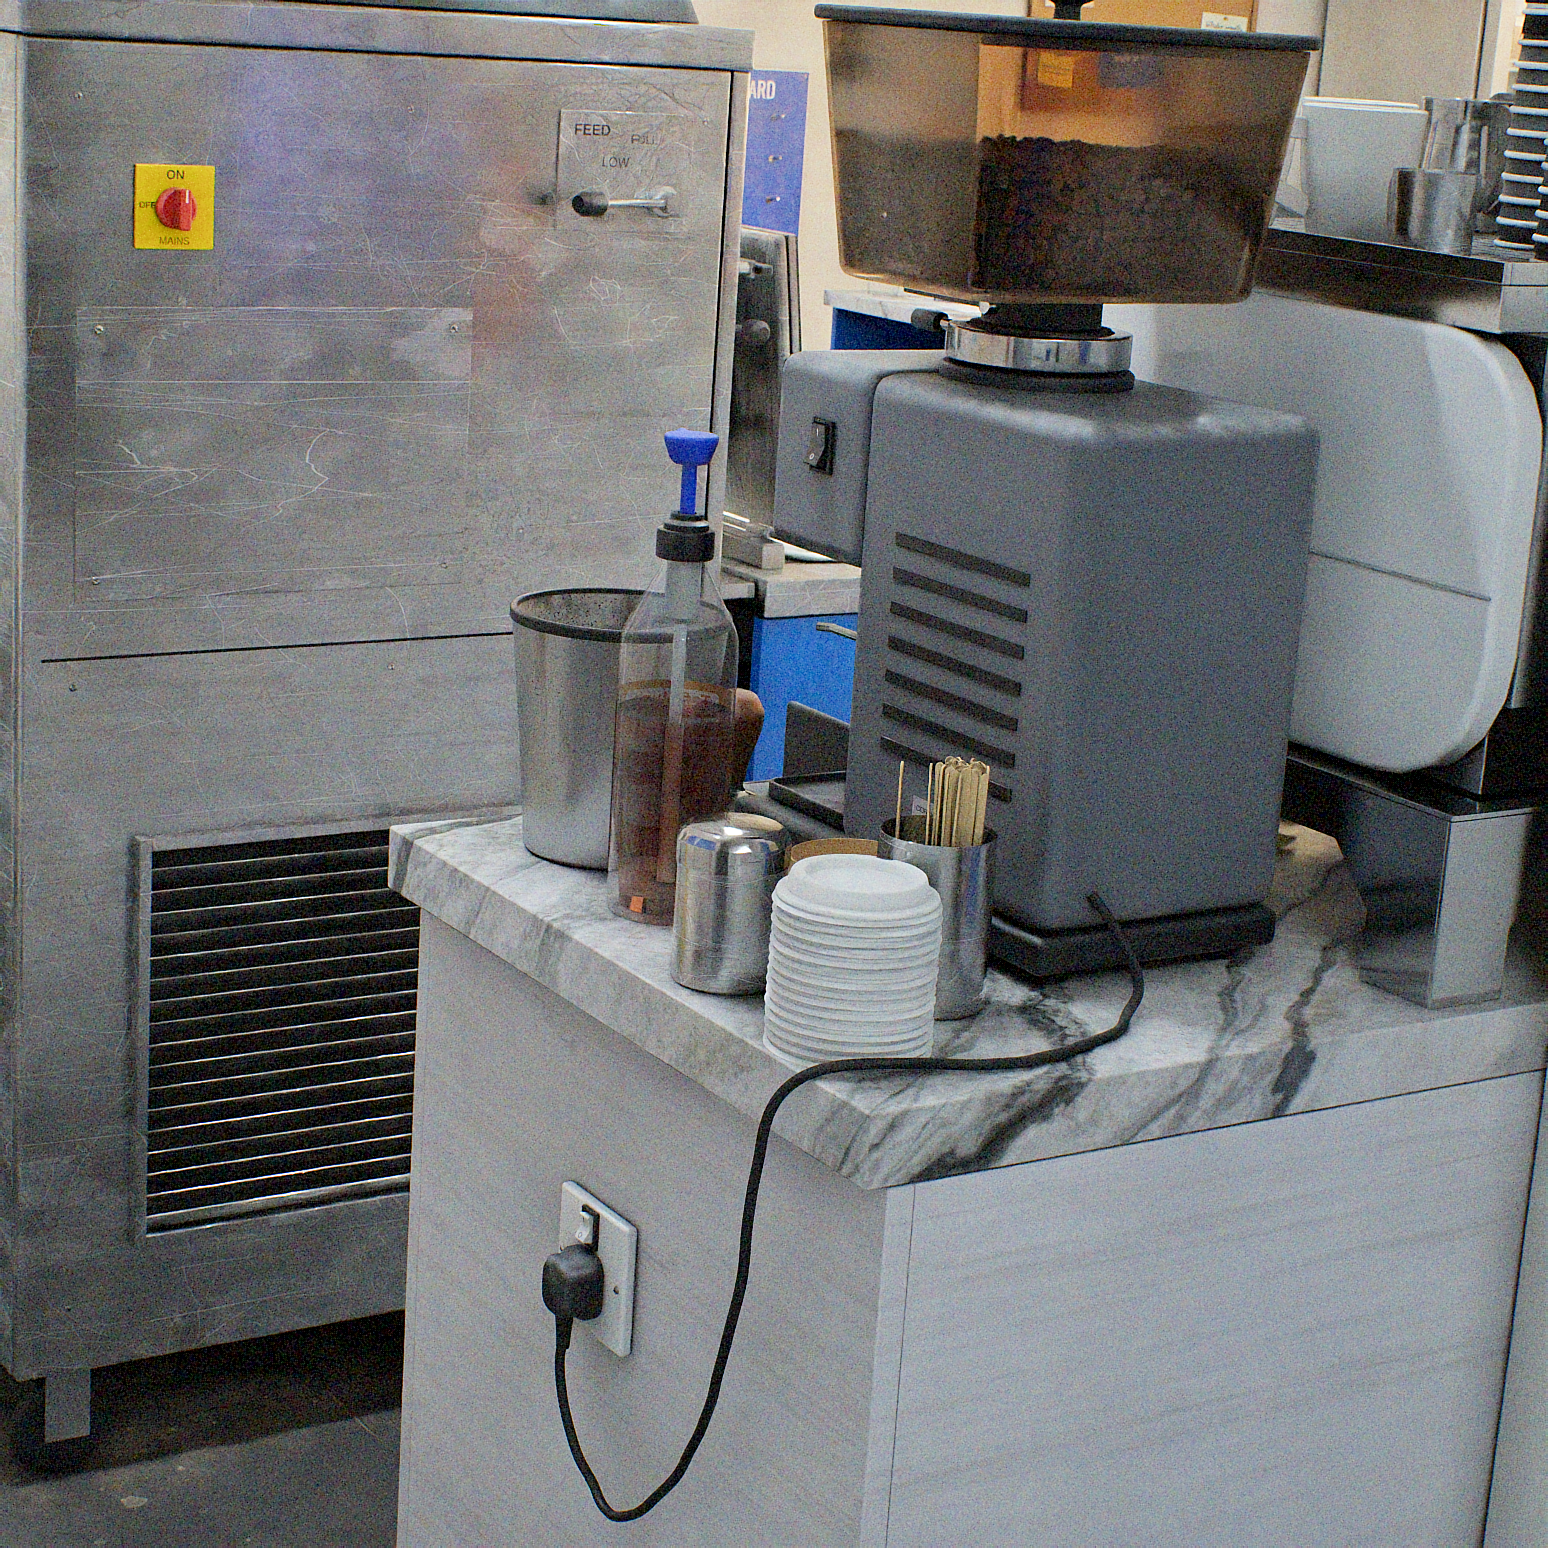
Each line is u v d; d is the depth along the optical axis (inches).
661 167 119.18
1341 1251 72.84
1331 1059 71.08
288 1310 122.88
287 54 110.15
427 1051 83.77
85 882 113.76
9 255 107.91
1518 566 71.77
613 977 73.23
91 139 107.11
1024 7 294.20
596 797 79.65
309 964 118.87
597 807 79.74
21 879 112.42
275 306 112.24
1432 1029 72.65
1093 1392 69.60
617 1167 75.04
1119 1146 68.23
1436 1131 73.59
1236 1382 72.02
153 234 108.93
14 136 106.52
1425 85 302.27
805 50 282.53
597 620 83.60
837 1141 65.36
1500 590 71.69
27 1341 117.06
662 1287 73.59
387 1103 122.48
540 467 119.69
